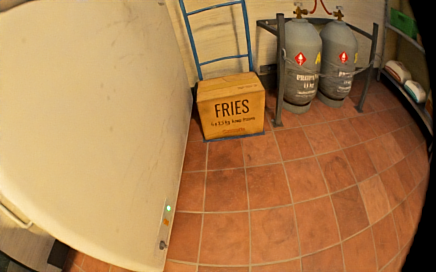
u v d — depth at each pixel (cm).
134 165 38.9
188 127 95.6
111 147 31.5
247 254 42.2
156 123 54.0
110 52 33.1
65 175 19.9
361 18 38.4
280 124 76.9
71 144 21.9
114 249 26.4
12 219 35.0
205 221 57.8
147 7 54.6
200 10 68.7
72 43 22.4
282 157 63.5
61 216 17.5
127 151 36.8
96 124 28.0
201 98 76.3
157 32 62.8
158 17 65.6
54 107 19.1
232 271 39.8
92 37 27.3
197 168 79.2
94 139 27.1
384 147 27.8
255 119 74.5
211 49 98.2
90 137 26.2
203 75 111.4
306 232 36.5
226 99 71.3
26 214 12.7
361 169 34.5
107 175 29.2
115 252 26.4
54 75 19.1
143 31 50.2
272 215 48.1
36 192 14.4
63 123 20.7
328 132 58.2
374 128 38.1
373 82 54.2
